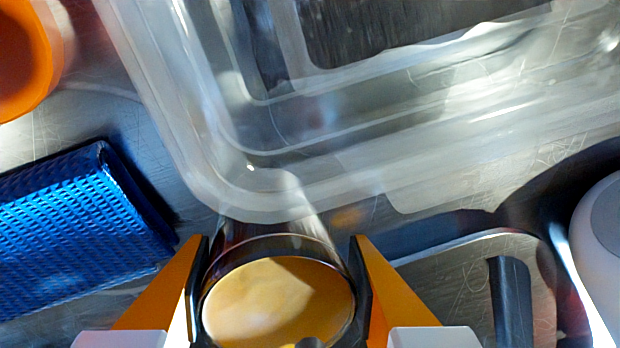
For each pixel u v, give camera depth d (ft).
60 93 0.486
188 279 0.411
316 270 0.409
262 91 0.519
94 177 0.487
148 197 0.568
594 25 0.538
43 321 0.646
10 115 0.453
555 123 0.603
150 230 0.540
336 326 0.452
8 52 0.423
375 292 0.395
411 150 0.590
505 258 0.689
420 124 0.572
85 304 0.642
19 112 0.453
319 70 0.441
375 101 0.546
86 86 0.486
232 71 0.502
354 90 0.535
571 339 0.866
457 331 0.330
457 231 0.677
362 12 0.428
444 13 0.433
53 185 0.486
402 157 0.594
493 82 0.557
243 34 0.483
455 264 0.609
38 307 0.574
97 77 0.483
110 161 0.519
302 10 0.423
